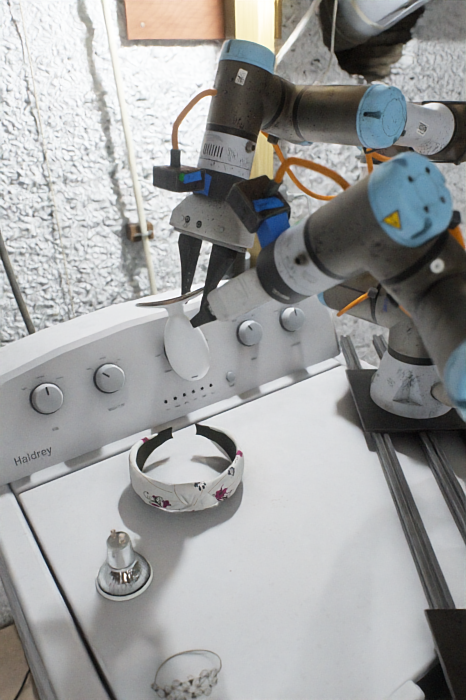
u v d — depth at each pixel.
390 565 0.615
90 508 0.709
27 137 1.179
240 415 0.889
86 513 0.701
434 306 0.372
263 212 0.482
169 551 0.642
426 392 0.808
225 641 0.539
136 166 1.325
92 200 1.308
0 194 1.194
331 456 0.790
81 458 0.802
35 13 1.103
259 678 0.505
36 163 1.207
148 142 1.316
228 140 0.605
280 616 0.562
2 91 1.121
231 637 0.543
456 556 0.623
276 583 0.598
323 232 0.418
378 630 0.545
